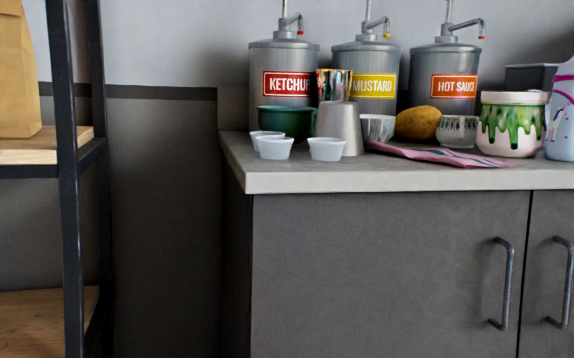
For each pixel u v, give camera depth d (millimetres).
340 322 815
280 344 803
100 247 1232
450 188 784
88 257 1274
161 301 1327
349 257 798
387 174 762
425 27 1323
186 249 1314
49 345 1000
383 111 1138
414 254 817
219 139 1206
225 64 1250
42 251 1253
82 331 907
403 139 1160
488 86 1382
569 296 832
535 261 856
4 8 951
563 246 860
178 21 1214
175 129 1256
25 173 842
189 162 1276
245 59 1256
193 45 1229
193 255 1320
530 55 1387
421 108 1100
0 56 919
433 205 807
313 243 783
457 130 1014
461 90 1158
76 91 1203
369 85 1119
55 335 1036
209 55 1240
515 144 905
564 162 877
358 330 823
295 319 800
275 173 732
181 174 1278
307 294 796
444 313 845
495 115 919
